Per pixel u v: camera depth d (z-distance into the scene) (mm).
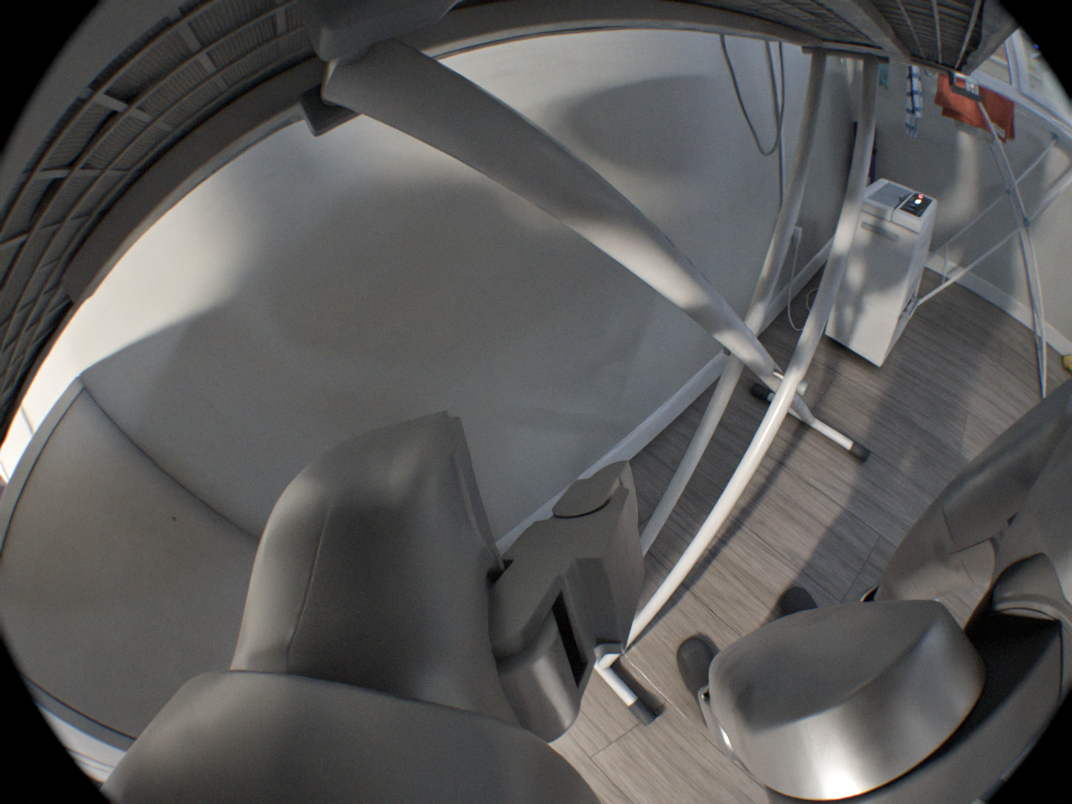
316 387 407
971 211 675
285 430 402
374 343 430
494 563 65
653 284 194
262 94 89
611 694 559
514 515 779
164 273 228
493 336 533
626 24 170
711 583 659
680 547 737
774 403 362
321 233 329
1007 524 96
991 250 471
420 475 56
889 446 685
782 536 668
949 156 630
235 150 103
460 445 83
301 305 352
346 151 298
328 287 363
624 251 162
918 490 578
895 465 647
